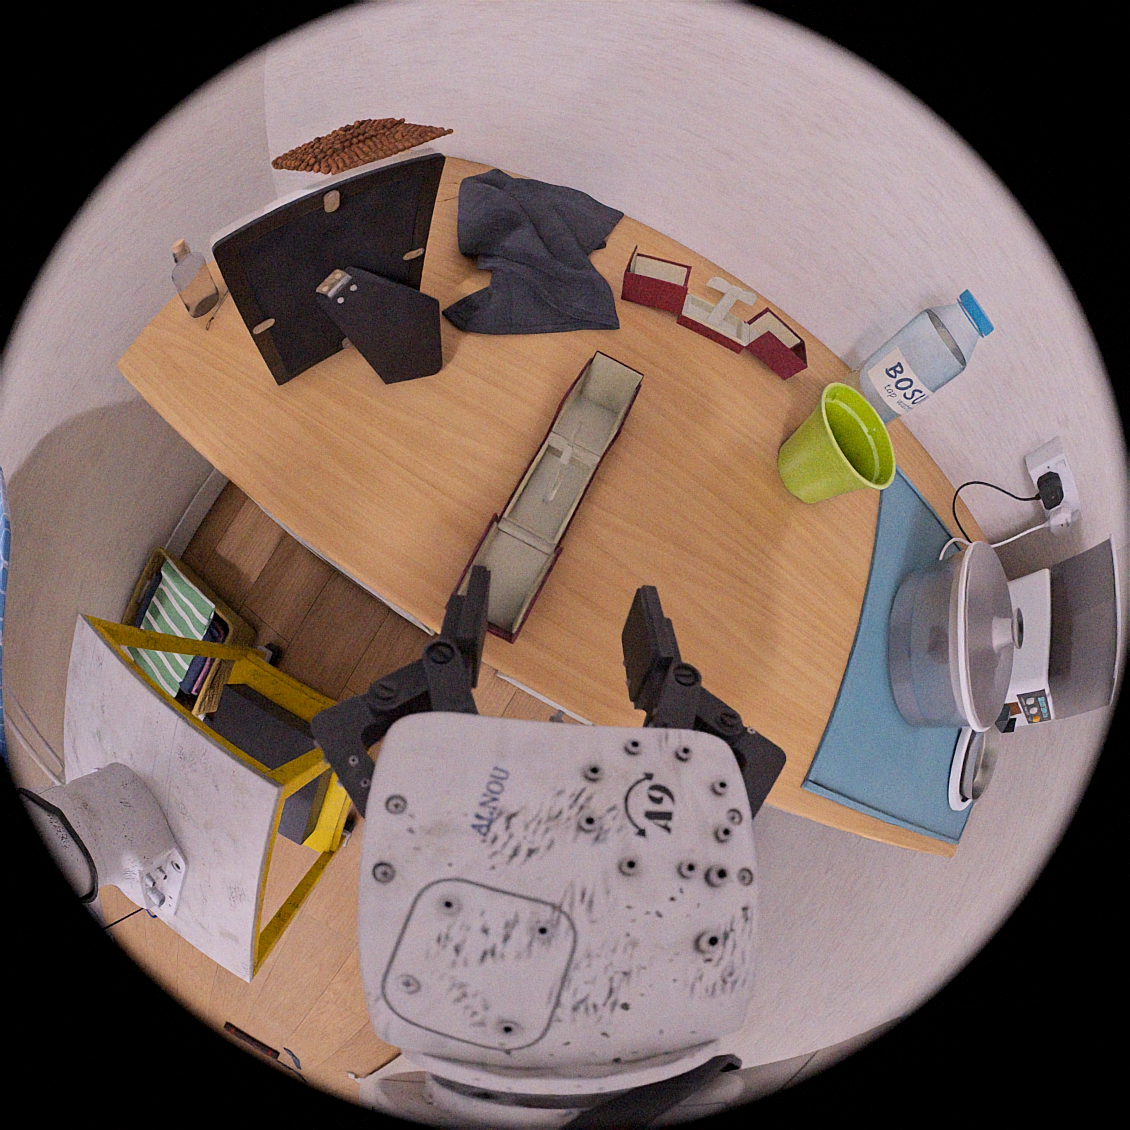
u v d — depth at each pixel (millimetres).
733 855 80
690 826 86
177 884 217
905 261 256
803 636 312
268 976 611
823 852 609
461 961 54
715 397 354
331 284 209
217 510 1028
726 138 258
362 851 74
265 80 192
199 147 237
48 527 387
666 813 89
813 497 328
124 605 757
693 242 414
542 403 317
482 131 358
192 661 782
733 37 108
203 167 298
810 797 279
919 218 194
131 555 739
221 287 293
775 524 332
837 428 322
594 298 327
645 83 226
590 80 243
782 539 330
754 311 407
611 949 59
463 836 79
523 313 324
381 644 1048
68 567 488
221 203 429
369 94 296
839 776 286
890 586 347
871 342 380
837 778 285
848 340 402
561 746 104
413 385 301
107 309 329
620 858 78
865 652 321
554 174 400
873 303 334
